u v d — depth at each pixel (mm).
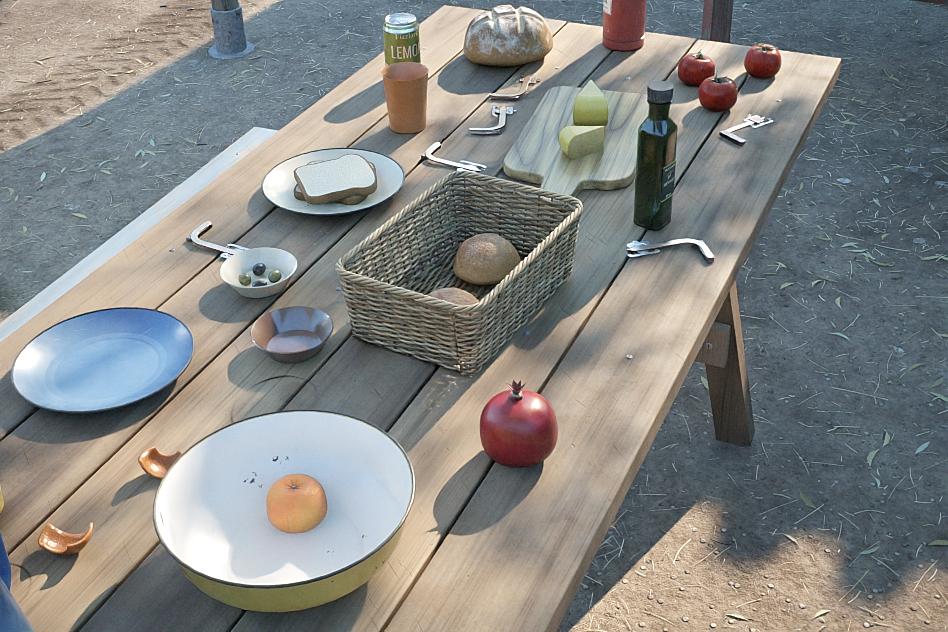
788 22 4487
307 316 1560
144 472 1346
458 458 1351
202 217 1824
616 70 2244
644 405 1421
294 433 1299
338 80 4154
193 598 1189
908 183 3435
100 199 3482
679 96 2141
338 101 2162
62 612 1178
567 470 1330
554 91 2129
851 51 4241
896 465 2450
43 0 4906
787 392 2656
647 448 1397
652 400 1428
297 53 4364
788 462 2465
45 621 1170
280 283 1618
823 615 2130
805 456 2478
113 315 1579
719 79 2067
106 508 1299
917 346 2786
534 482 1315
